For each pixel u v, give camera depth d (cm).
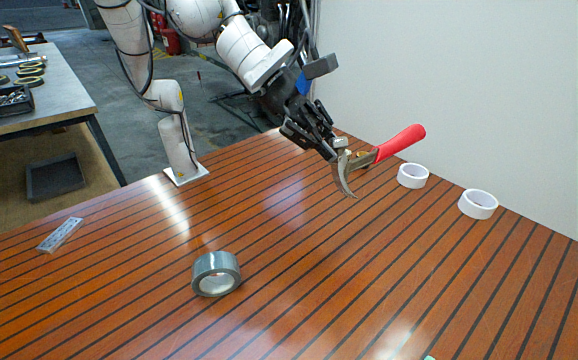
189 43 524.8
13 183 188.4
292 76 45.4
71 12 957.4
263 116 333.7
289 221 85.6
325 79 126.5
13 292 66.4
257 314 63.0
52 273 70.6
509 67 75.8
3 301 64.7
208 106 354.7
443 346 58.2
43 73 180.3
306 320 62.1
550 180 79.5
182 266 72.6
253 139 124.7
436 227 84.4
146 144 280.1
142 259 74.2
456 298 66.5
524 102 76.5
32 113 134.9
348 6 103.4
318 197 94.5
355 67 112.0
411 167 103.3
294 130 43.6
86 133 243.4
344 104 124.3
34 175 195.1
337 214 88.2
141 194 94.7
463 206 88.9
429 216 88.0
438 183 101.3
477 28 77.4
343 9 105.4
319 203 92.2
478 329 61.0
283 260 74.4
